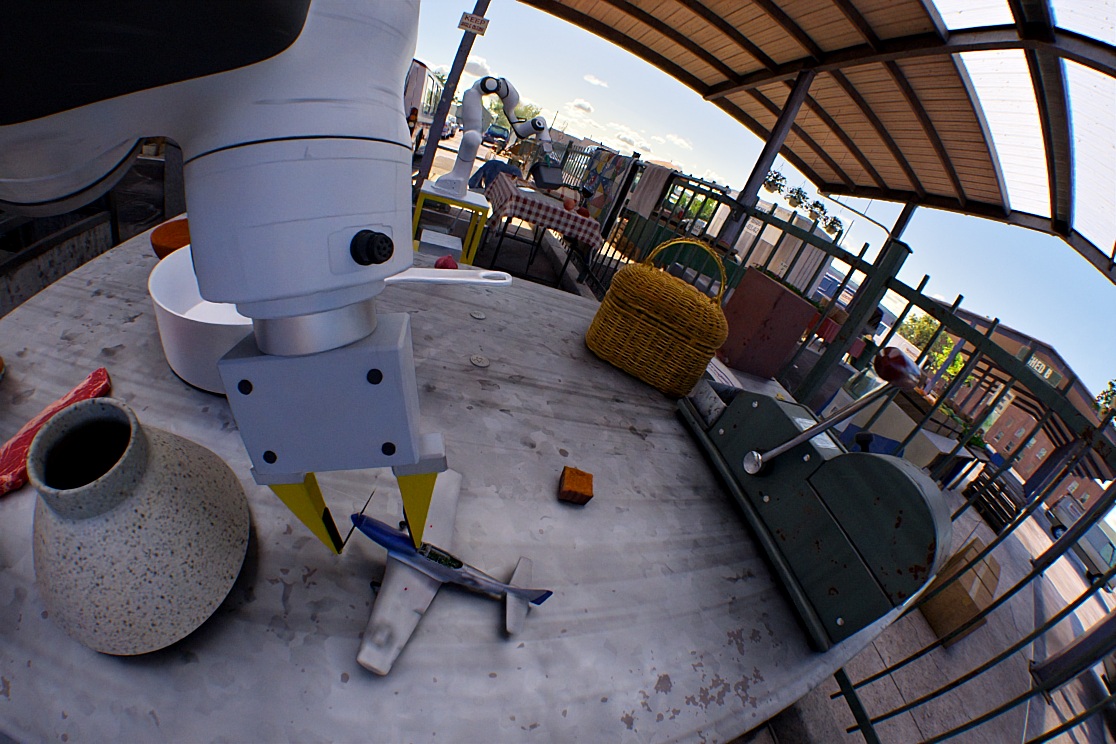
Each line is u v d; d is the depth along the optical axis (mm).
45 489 61
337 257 96
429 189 1860
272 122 70
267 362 113
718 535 343
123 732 53
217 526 141
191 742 72
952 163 4273
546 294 714
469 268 678
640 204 2083
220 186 71
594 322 578
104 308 226
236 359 109
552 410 417
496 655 186
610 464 378
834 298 1045
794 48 4236
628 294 517
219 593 127
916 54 2563
